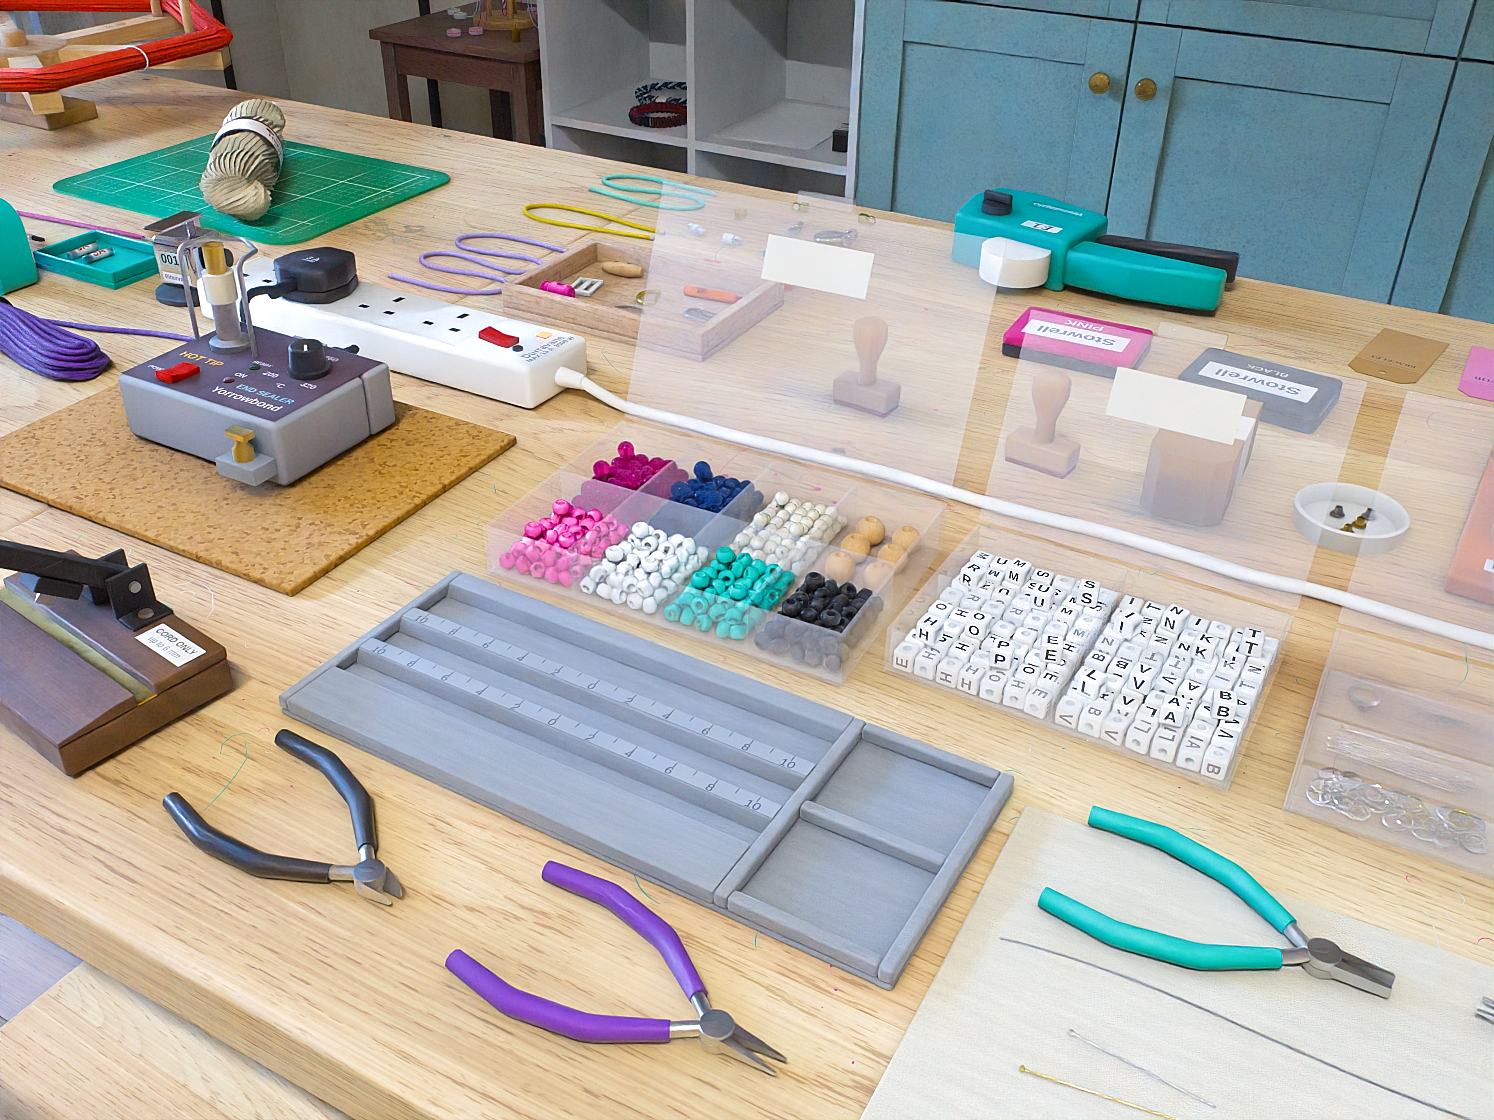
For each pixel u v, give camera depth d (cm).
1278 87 205.9
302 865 52.0
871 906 51.2
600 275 105.0
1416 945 50.1
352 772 57.7
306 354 77.7
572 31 285.0
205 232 99.9
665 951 48.9
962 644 63.9
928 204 243.7
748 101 286.6
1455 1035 46.7
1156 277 99.7
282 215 116.5
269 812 55.6
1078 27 216.1
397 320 90.5
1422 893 52.6
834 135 264.8
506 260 108.9
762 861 52.8
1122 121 219.5
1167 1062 45.7
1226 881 52.0
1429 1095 44.7
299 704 59.8
